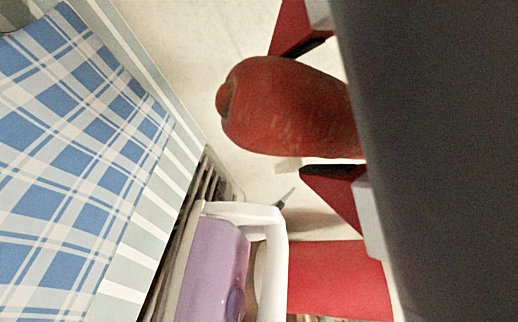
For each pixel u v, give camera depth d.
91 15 0.207
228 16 0.247
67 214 0.161
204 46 0.275
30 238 0.141
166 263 0.273
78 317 0.159
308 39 0.079
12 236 0.134
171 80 0.316
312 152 0.086
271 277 0.255
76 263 0.162
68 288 0.156
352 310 0.384
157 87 0.274
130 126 0.225
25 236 0.139
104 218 0.185
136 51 0.251
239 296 0.262
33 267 0.141
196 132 0.339
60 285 0.152
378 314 0.372
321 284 0.400
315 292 0.401
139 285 0.207
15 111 0.144
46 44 0.167
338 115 0.079
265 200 0.528
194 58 0.288
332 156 0.097
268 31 0.254
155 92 0.269
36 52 0.160
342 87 0.082
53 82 0.167
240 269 0.295
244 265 0.308
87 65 0.193
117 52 0.227
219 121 0.363
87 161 0.180
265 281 0.256
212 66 0.293
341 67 0.274
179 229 0.297
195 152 0.328
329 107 0.076
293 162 0.416
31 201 0.144
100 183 0.187
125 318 0.191
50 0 0.177
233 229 0.298
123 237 0.200
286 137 0.073
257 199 0.528
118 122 0.213
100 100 0.199
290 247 0.469
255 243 0.483
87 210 0.174
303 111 0.071
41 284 0.143
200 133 0.349
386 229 0.051
